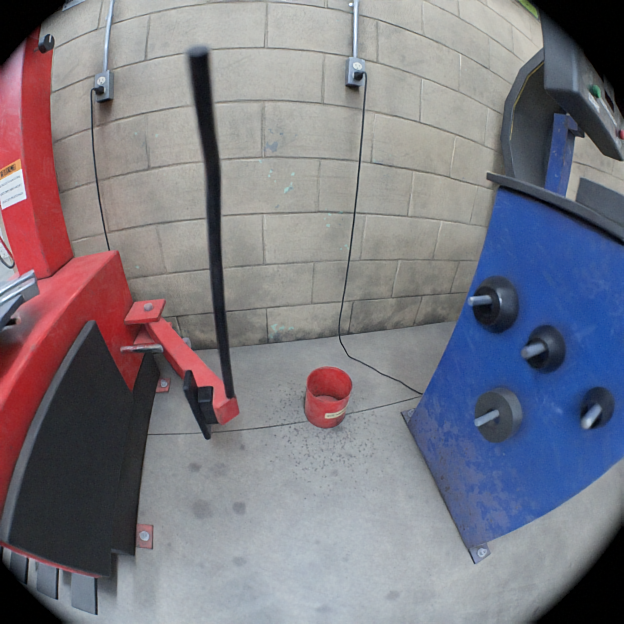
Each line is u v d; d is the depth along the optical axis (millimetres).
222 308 417
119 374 633
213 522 581
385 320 1328
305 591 429
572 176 912
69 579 282
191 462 738
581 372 262
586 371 251
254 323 1172
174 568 439
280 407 956
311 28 541
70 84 435
